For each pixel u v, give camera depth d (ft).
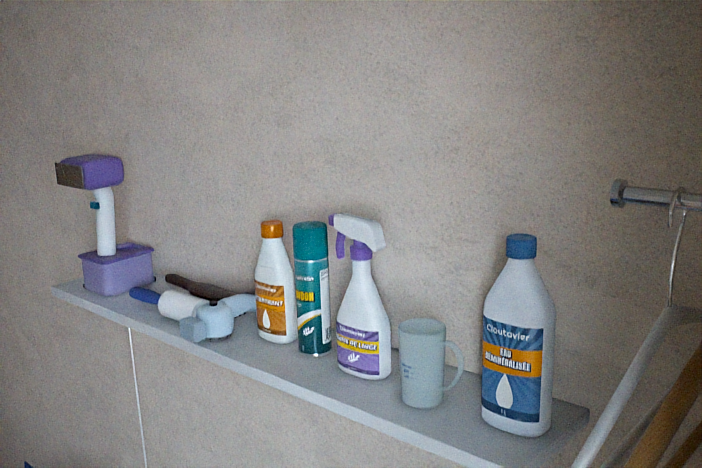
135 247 5.321
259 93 4.355
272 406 4.938
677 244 2.091
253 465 5.241
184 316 4.404
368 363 3.653
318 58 3.982
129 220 5.639
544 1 3.065
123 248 5.302
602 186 3.074
